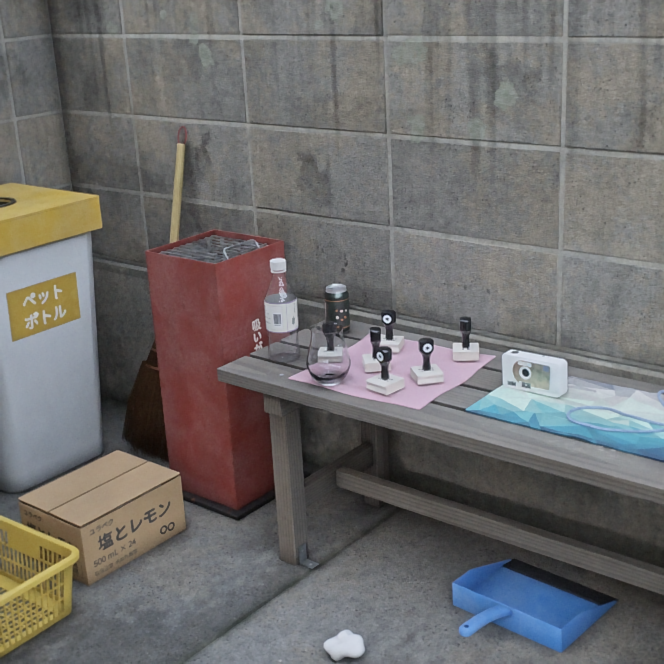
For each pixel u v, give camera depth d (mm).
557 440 1785
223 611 2097
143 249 2872
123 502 2243
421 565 2217
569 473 1708
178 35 2555
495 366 2110
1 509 2539
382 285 2385
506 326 2208
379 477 2428
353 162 2332
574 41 1933
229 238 2487
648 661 1887
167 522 2356
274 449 2170
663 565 2127
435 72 2134
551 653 1922
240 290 2327
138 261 2900
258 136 2485
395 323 2378
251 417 2431
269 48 2386
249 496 2475
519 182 2089
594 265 2040
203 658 1960
